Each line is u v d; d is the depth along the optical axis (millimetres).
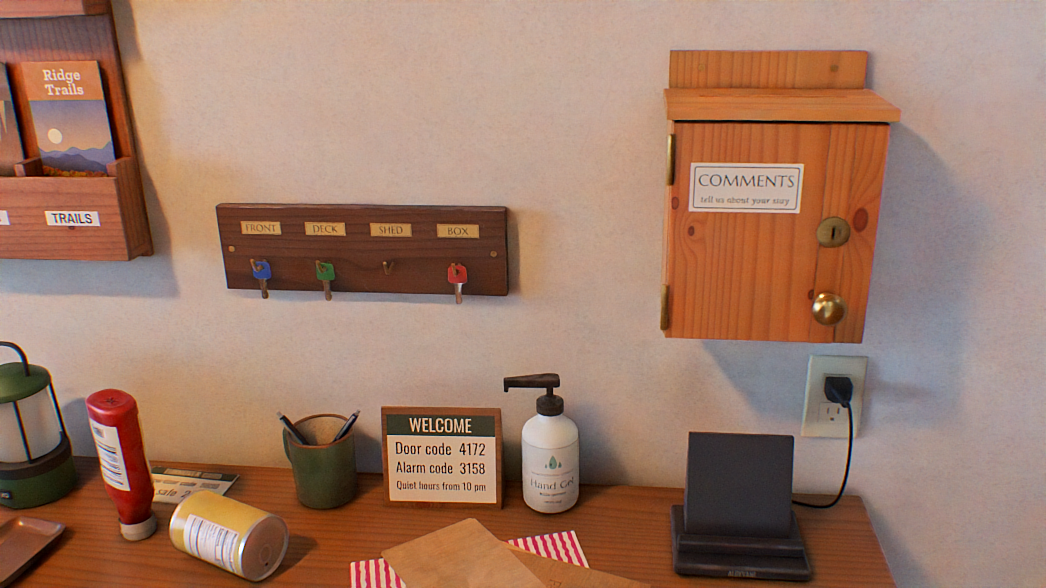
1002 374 1062
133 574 1004
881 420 1103
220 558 971
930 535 1157
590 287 1083
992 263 1014
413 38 996
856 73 944
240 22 1012
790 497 1013
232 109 1051
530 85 1001
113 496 1039
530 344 1121
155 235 1125
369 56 1009
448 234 1059
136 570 1010
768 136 862
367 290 1099
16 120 1063
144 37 1031
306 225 1076
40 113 1056
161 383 1208
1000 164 972
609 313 1092
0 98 1054
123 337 1188
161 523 1094
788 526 1015
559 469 1076
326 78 1025
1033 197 981
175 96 1054
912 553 1170
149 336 1182
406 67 1009
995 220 995
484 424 1090
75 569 1012
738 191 885
